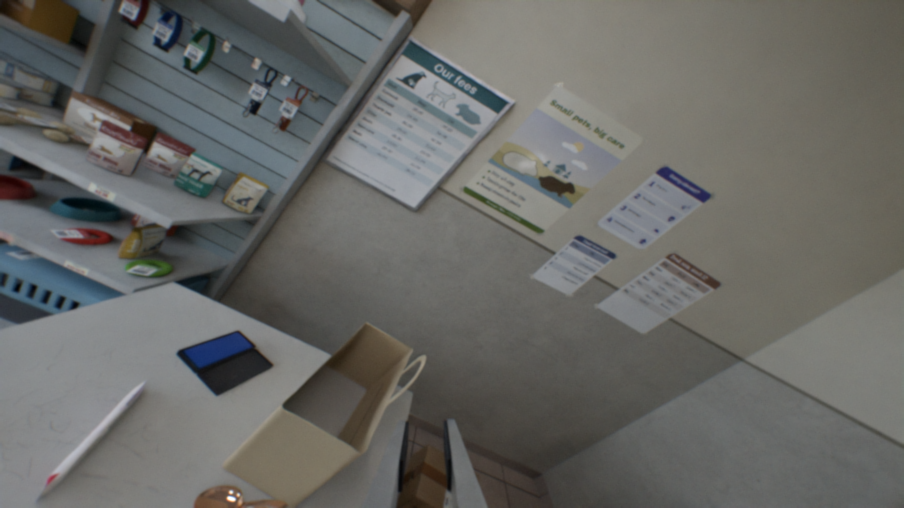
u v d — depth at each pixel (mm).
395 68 815
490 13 765
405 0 708
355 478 443
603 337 1098
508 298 1063
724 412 1024
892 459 704
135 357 439
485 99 829
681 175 879
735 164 859
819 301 996
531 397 1225
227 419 426
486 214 957
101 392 377
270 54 811
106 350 427
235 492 351
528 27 771
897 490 670
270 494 366
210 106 870
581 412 1238
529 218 952
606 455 1226
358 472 453
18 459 291
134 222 948
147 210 645
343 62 807
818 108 796
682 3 734
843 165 843
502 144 878
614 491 1106
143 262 803
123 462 328
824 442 803
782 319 1028
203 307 598
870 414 778
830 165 845
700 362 1112
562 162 885
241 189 857
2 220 710
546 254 994
